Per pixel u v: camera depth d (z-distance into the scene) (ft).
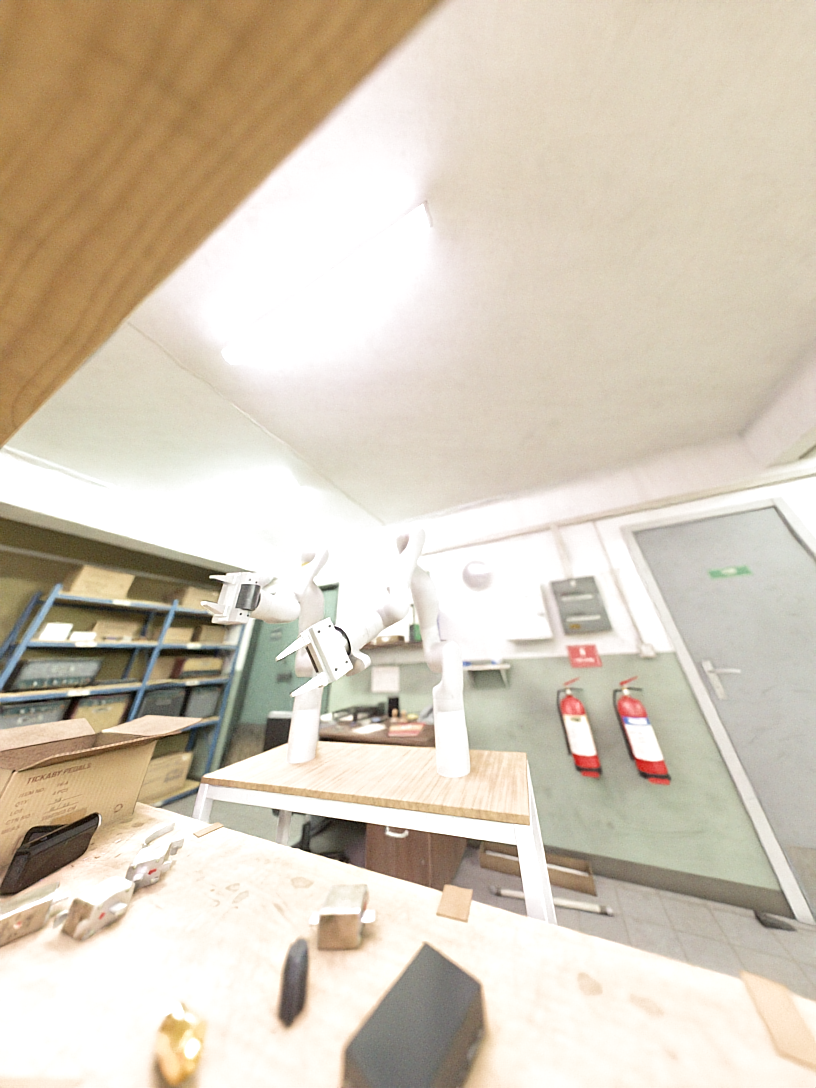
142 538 7.996
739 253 3.686
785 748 4.637
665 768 4.821
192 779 9.675
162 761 8.501
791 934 3.796
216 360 4.657
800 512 5.763
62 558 8.465
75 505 6.923
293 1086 0.682
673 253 3.656
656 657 5.794
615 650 6.133
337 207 3.151
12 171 0.592
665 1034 0.741
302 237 3.360
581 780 5.518
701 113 2.700
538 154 2.879
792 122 2.771
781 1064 0.679
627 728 5.239
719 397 5.833
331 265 3.610
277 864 1.444
